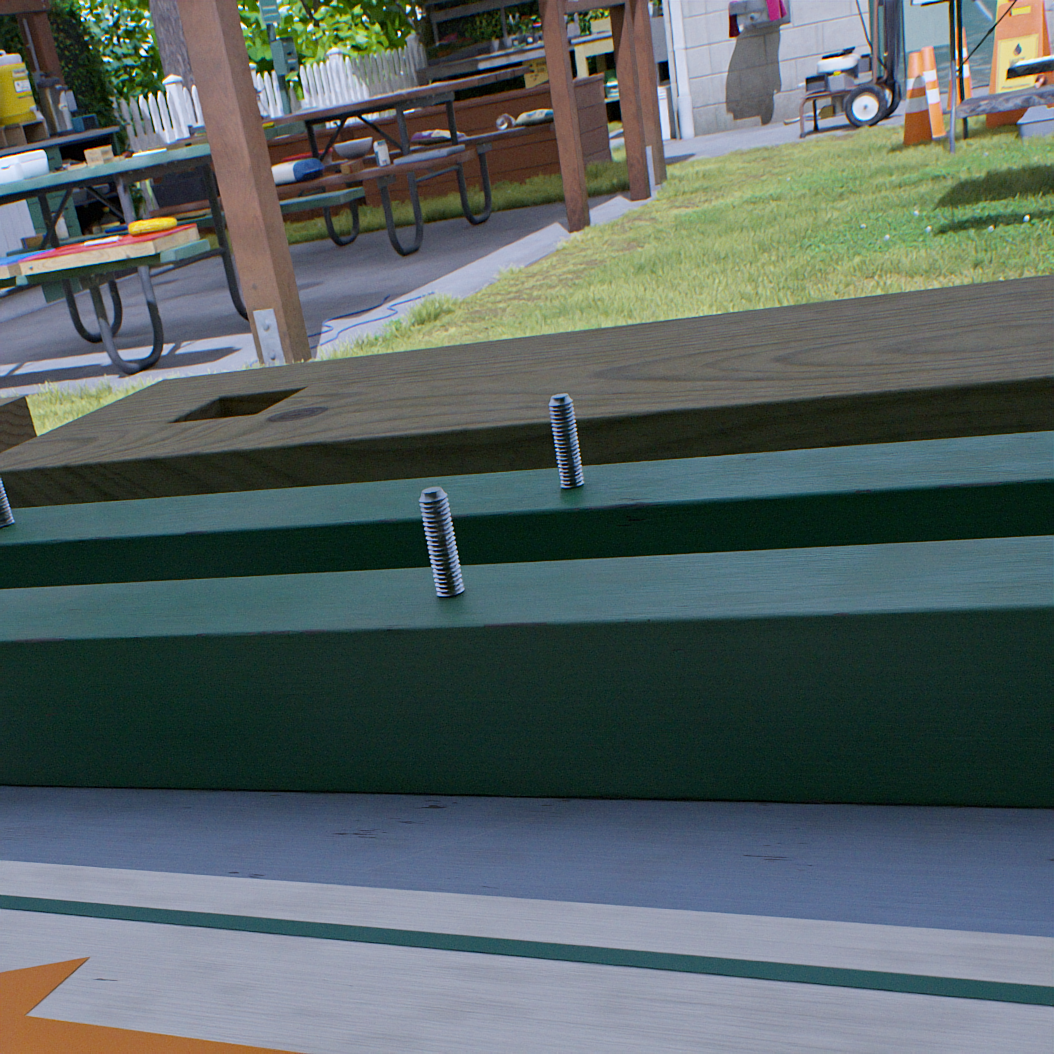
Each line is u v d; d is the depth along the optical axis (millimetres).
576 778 307
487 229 8492
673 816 295
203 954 257
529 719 305
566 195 7504
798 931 229
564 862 287
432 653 306
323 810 328
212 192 6508
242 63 4970
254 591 348
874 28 9351
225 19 4877
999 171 6320
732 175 8476
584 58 14156
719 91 11417
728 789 294
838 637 271
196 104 11978
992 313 462
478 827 306
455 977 235
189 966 254
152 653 336
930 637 264
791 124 10966
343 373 586
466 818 311
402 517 382
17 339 8047
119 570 426
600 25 14485
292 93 13180
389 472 477
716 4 11149
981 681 264
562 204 8945
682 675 286
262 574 406
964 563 279
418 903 258
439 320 5834
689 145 11025
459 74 15315
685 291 5165
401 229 9465
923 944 219
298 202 6621
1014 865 256
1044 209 5418
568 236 7475
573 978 229
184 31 4907
